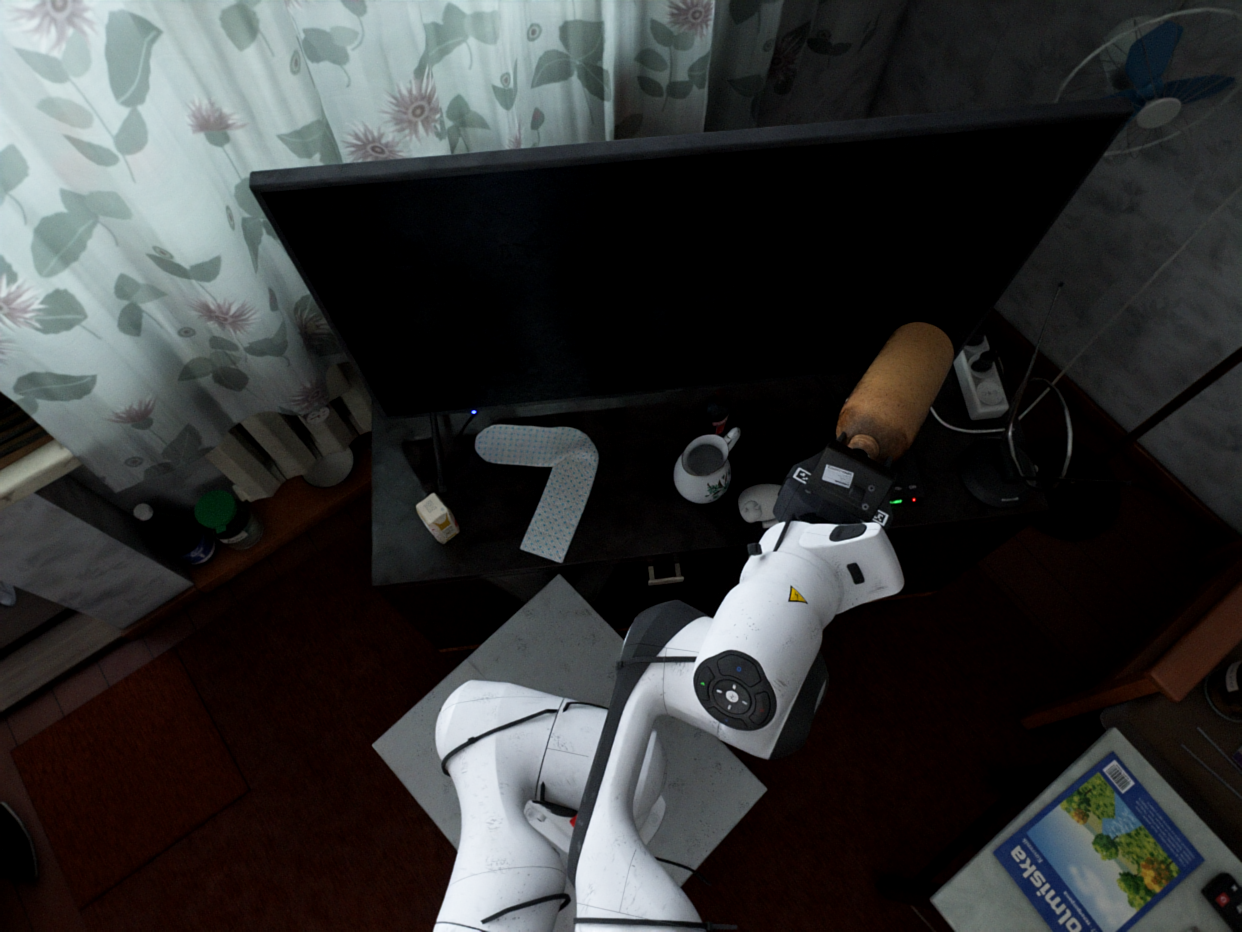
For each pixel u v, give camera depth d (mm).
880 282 1190
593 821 706
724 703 664
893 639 2039
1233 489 2036
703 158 924
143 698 1970
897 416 912
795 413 1481
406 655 2014
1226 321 1806
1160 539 2150
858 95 2225
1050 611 2074
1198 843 1412
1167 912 1371
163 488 1913
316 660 2008
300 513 2107
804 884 1826
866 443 896
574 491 1416
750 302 1198
